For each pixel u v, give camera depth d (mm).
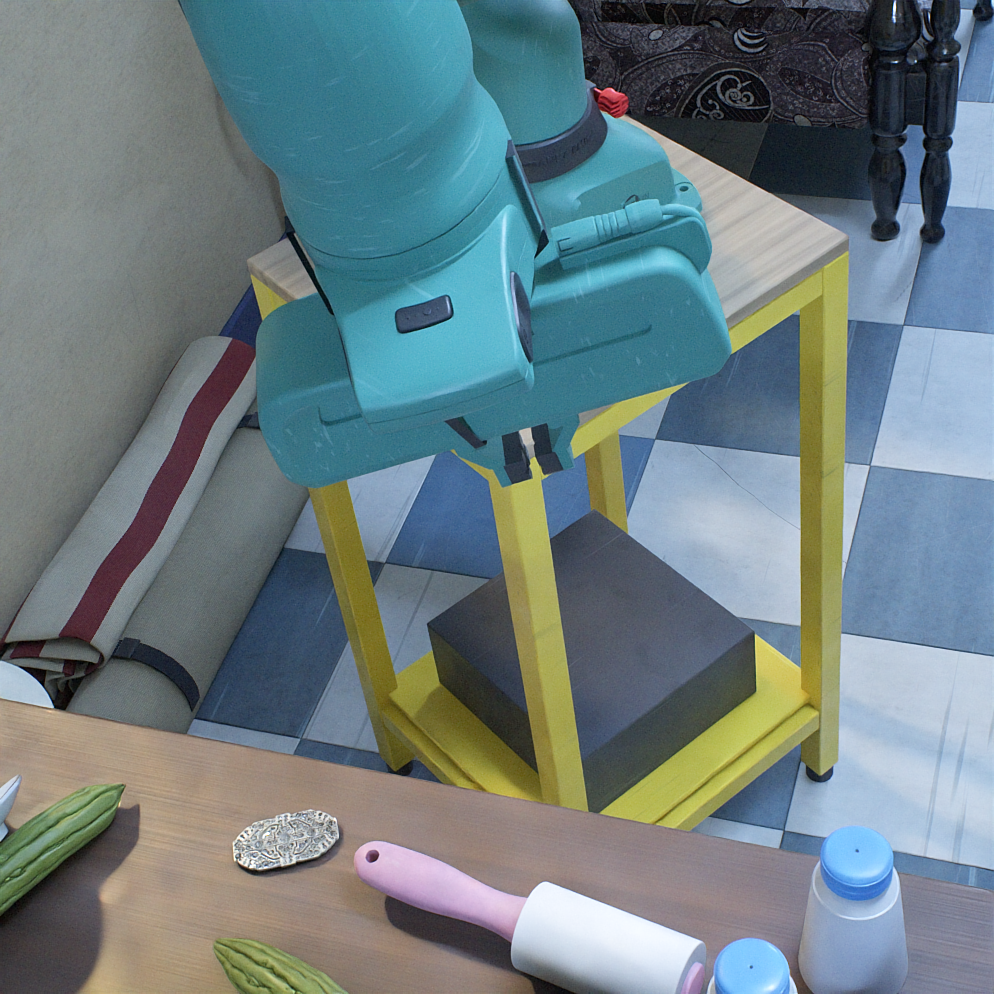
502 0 1353
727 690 1871
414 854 1052
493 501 1409
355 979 1037
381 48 559
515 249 638
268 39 549
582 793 1668
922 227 2676
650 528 2325
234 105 584
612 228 679
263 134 586
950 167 2592
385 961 1043
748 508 2328
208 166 2476
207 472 2295
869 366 2498
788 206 1535
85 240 2196
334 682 2204
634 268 683
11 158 2024
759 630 2174
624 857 1073
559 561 1954
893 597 2185
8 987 1064
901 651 2122
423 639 2236
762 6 2548
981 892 1024
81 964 1069
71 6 2101
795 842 1949
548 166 1415
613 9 2628
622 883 1060
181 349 2469
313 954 1053
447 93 588
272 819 1122
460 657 1881
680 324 706
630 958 967
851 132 2920
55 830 1103
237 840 1113
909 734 2033
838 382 1597
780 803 1988
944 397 2432
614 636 1865
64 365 2187
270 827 1117
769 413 2455
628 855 1074
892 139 2572
